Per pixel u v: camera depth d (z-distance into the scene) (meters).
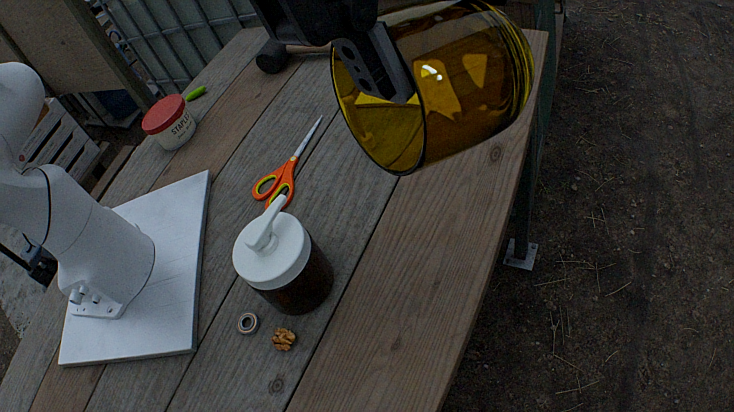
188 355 0.514
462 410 1.090
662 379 0.927
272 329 0.505
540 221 1.362
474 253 0.488
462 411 1.088
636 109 1.499
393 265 0.511
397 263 0.511
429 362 0.429
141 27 1.346
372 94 0.167
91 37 1.445
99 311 0.575
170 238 0.630
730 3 1.735
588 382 1.013
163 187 0.713
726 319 0.929
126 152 2.151
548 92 1.300
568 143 1.509
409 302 0.477
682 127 1.375
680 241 1.137
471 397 1.105
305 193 0.619
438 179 0.565
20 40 1.856
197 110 0.861
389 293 0.491
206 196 0.668
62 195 0.455
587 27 1.892
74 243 0.484
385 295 0.491
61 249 0.475
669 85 1.517
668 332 0.997
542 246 1.309
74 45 1.637
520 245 1.233
